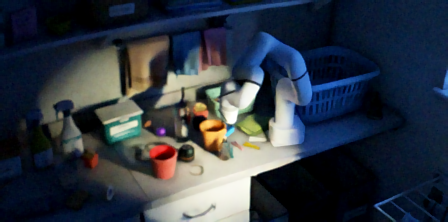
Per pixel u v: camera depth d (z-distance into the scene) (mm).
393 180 2930
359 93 2655
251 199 2873
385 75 2773
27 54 1849
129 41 2187
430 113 2616
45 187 1802
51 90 2001
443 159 2630
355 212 2990
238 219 2269
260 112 2565
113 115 2096
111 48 2137
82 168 1952
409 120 2730
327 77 3007
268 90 2767
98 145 2103
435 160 2670
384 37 2711
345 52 2835
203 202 2088
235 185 2171
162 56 2238
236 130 2395
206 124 2233
